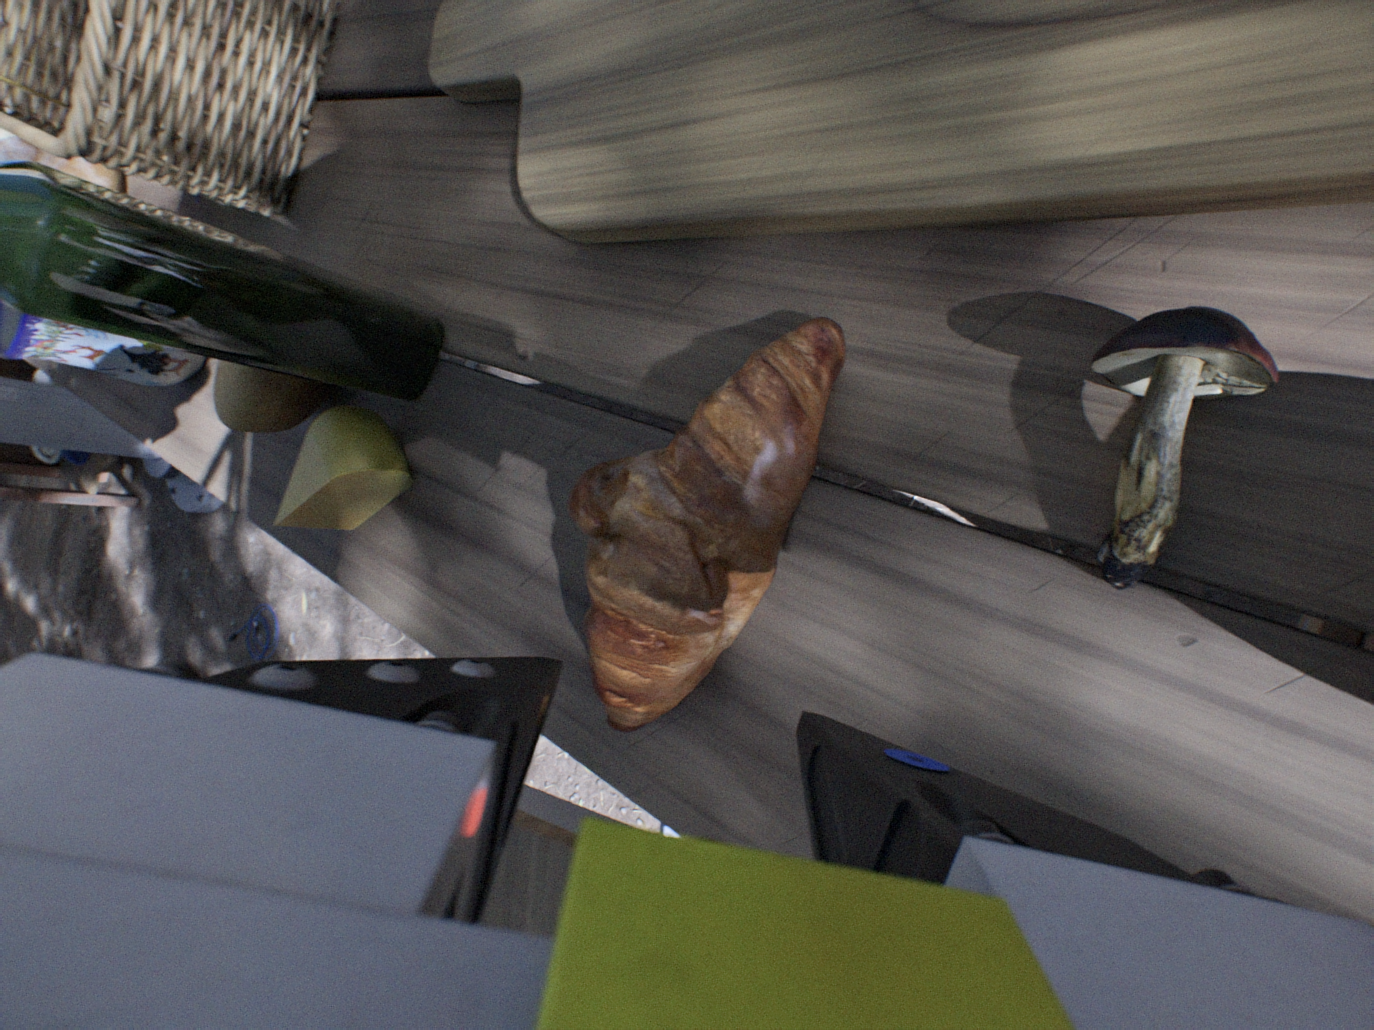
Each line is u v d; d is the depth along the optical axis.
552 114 0.292
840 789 0.105
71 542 2.947
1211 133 0.163
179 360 0.490
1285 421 0.166
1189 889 0.069
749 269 0.253
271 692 0.071
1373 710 0.155
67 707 0.058
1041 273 0.198
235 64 0.401
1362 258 0.161
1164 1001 0.055
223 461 0.485
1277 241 0.169
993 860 0.066
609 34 0.276
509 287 0.327
